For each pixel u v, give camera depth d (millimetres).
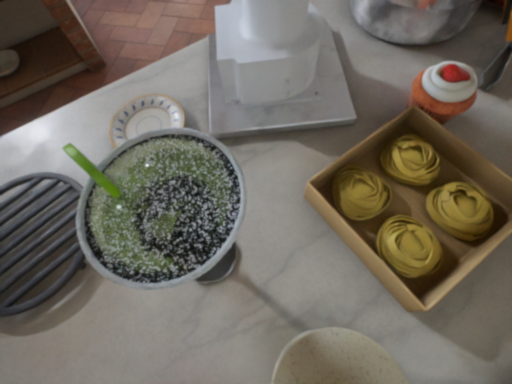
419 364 277
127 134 412
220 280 324
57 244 338
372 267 305
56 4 1432
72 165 406
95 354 301
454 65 332
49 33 1820
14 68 1649
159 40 1867
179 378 287
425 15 405
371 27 457
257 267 327
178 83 458
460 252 314
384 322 294
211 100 418
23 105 1709
